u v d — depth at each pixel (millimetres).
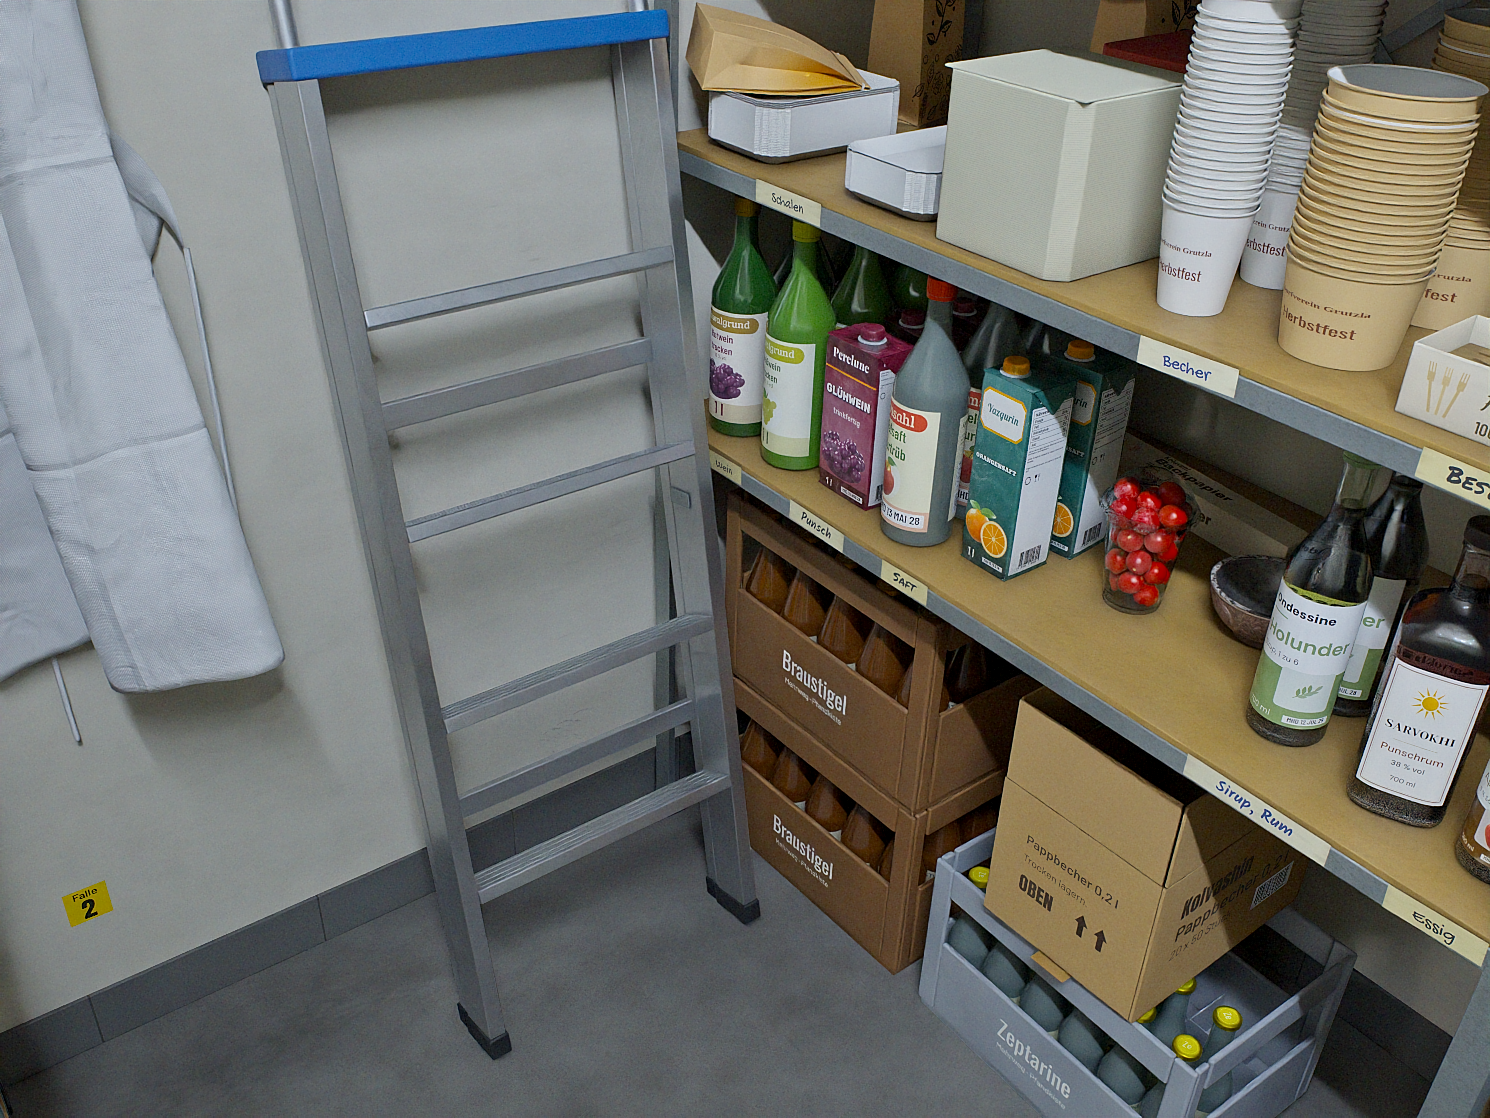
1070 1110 1654
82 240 1218
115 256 1227
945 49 1702
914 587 1503
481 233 1595
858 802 1829
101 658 1368
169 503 1307
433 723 1569
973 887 1686
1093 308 1193
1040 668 1382
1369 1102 1744
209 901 1779
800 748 1901
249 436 1531
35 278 1199
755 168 1525
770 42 1516
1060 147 1183
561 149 1611
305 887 1867
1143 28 1484
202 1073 1733
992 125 1236
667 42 1561
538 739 2012
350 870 1903
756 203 1634
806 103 1507
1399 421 1011
